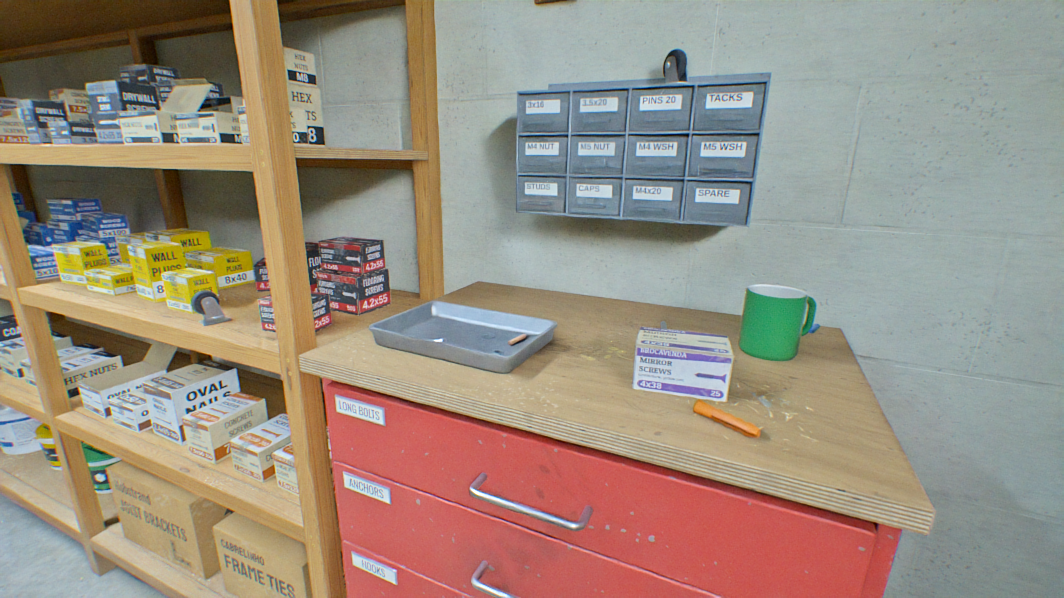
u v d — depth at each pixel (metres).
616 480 0.535
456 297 0.993
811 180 0.806
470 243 1.119
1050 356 0.733
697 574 0.522
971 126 0.706
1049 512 0.782
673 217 0.778
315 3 1.077
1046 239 0.702
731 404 0.566
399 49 1.070
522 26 0.944
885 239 0.783
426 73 1.009
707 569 0.515
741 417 0.538
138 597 1.386
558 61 0.931
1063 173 0.678
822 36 0.752
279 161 0.726
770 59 0.788
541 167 0.846
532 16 0.931
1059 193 0.684
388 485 0.701
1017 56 0.668
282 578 1.124
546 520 0.542
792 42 0.770
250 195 1.392
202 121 0.863
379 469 0.700
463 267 1.144
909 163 0.746
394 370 0.644
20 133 1.213
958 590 0.867
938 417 0.814
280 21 1.172
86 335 1.890
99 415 1.307
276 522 0.961
